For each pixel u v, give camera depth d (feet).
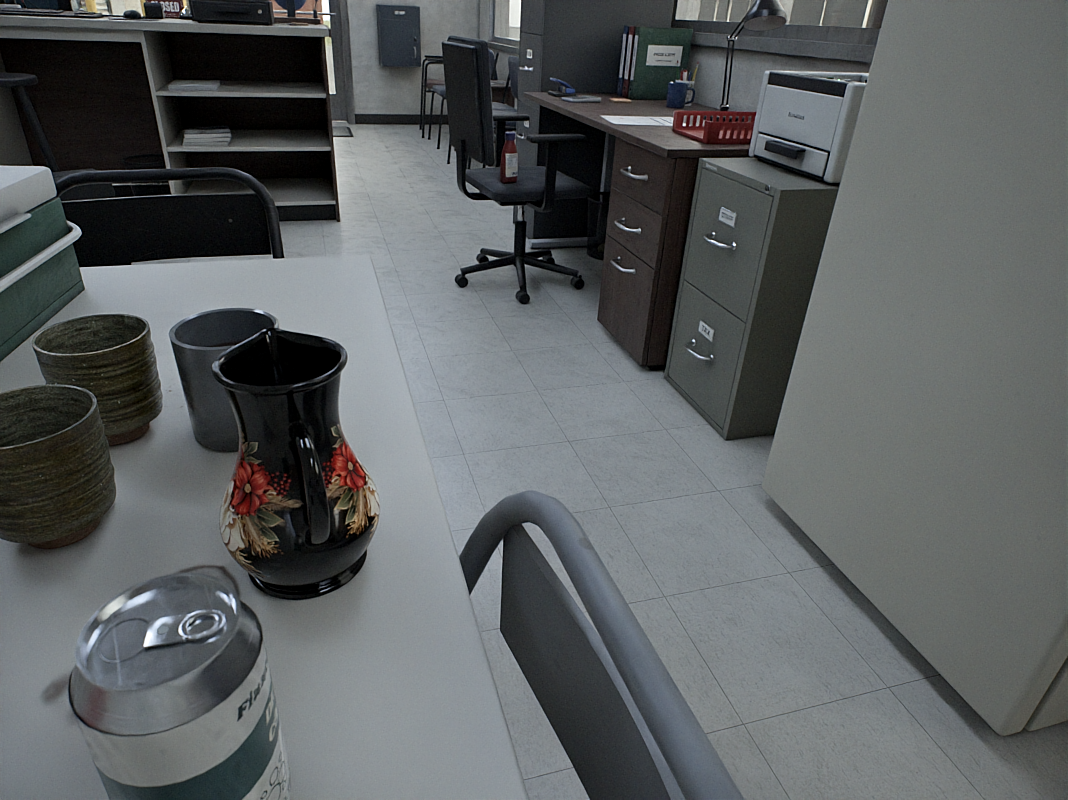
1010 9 3.299
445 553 1.534
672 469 6.089
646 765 1.158
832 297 4.647
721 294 6.362
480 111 8.230
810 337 4.898
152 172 4.070
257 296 2.820
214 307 2.701
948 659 4.013
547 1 10.150
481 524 1.678
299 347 1.358
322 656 1.278
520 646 1.713
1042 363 3.314
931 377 3.938
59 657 1.252
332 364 1.323
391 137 20.949
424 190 15.029
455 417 6.711
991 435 3.610
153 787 0.804
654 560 5.055
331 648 1.295
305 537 1.277
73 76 12.060
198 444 1.868
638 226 7.369
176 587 0.900
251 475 1.283
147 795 0.810
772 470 5.484
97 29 10.271
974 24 3.482
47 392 1.521
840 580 4.953
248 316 1.910
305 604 1.387
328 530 1.192
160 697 0.763
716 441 6.527
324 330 2.554
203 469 1.770
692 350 6.727
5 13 10.002
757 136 6.410
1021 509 3.489
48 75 11.957
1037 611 3.459
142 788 0.803
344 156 18.016
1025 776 3.699
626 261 7.745
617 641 1.152
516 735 3.785
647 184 7.077
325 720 1.165
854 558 4.684
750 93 9.135
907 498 4.191
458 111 8.869
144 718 0.760
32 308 2.418
